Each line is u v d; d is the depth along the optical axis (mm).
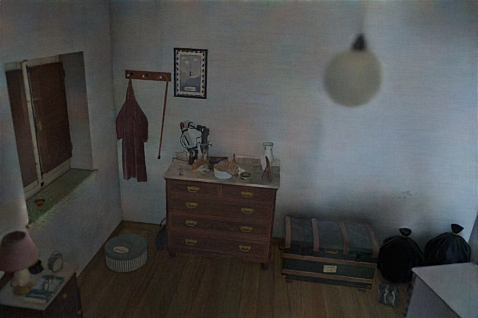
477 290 2136
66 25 2770
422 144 3482
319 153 3641
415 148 3503
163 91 3638
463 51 3176
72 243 3133
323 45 3306
